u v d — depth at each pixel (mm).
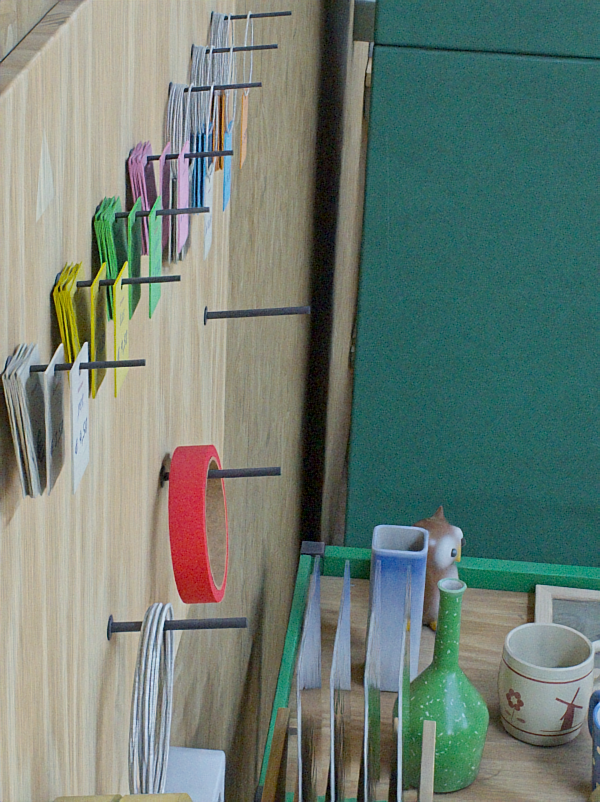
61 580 814
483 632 1993
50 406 671
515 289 2343
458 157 2280
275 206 1883
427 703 1705
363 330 2384
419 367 2398
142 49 921
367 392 2419
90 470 865
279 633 2431
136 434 996
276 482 2179
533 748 1805
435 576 1957
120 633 994
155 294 843
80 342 754
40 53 695
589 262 2320
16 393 665
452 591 1672
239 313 1254
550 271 2330
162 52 986
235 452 1665
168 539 1160
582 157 2266
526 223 2307
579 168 2272
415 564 1818
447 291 2352
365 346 2393
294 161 2083
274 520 2193
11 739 734
